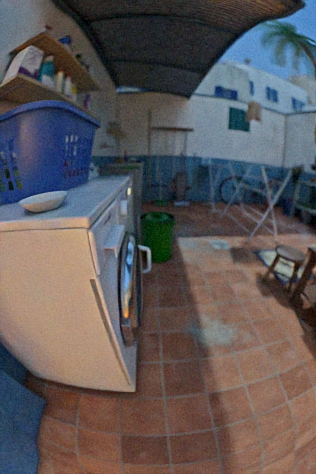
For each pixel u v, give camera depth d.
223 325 1.009
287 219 2.999
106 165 2.578
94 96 1.663
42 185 0.395
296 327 0.914
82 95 1.334
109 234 0.398
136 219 2.070
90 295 0.335
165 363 0.788
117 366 0.486
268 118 3.098
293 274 1.184
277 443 0.224
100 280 0.326
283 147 3.406
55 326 0.380
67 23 0.340
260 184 3.526
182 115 3.073
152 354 0.837
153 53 1.465
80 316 0.363
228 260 1.705
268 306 1.123
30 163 0.344
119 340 0.448
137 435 0.427
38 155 0.346
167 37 1.061
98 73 1.594
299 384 0.551
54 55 0.498
